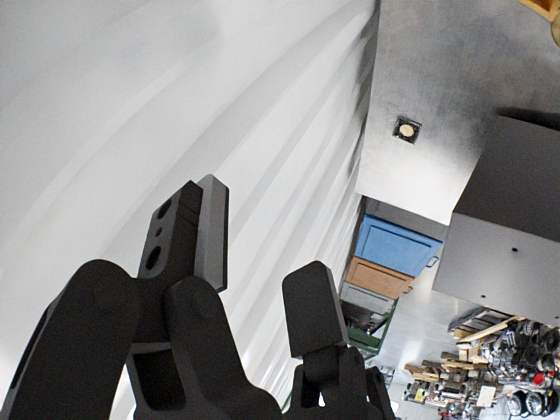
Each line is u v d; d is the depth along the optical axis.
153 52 0.102
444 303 2.835
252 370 0.479
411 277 1.491
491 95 0.365
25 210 0.071
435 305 2.969
